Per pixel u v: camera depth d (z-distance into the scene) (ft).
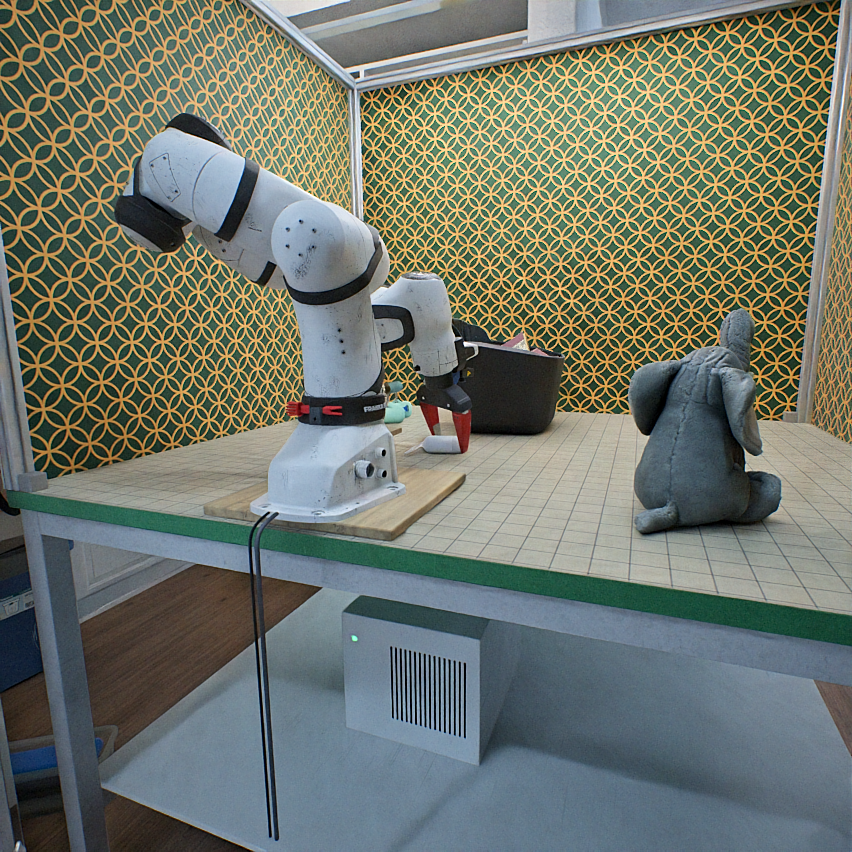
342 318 2.247
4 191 2.697
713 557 1.858
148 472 3.112
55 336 2.971
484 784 3.155
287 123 4.745
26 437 2.768
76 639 3.002
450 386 3.349
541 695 3.932
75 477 3.013
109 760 3.359
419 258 5.744
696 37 4.531
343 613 3.475
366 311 2.299
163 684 5.289
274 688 4.036
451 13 6.736
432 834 2.840
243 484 2.839
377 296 3.146
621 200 4.942
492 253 5.452
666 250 4.874
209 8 3.856
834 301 4.209
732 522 2.202
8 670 5.182
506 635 3.827
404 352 5.988
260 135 4.428
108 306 3.255
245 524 2.227
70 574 2.949
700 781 3.163
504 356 3.921
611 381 5.234
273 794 2.170
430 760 3.337
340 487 2.210
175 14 3.589
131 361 3.422
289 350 4.951
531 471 3.060
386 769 3.270
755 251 4.626
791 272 4.557
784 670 1.585
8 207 2.718
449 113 5.380
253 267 2.981
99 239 3.178
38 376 2.898
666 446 2.138
